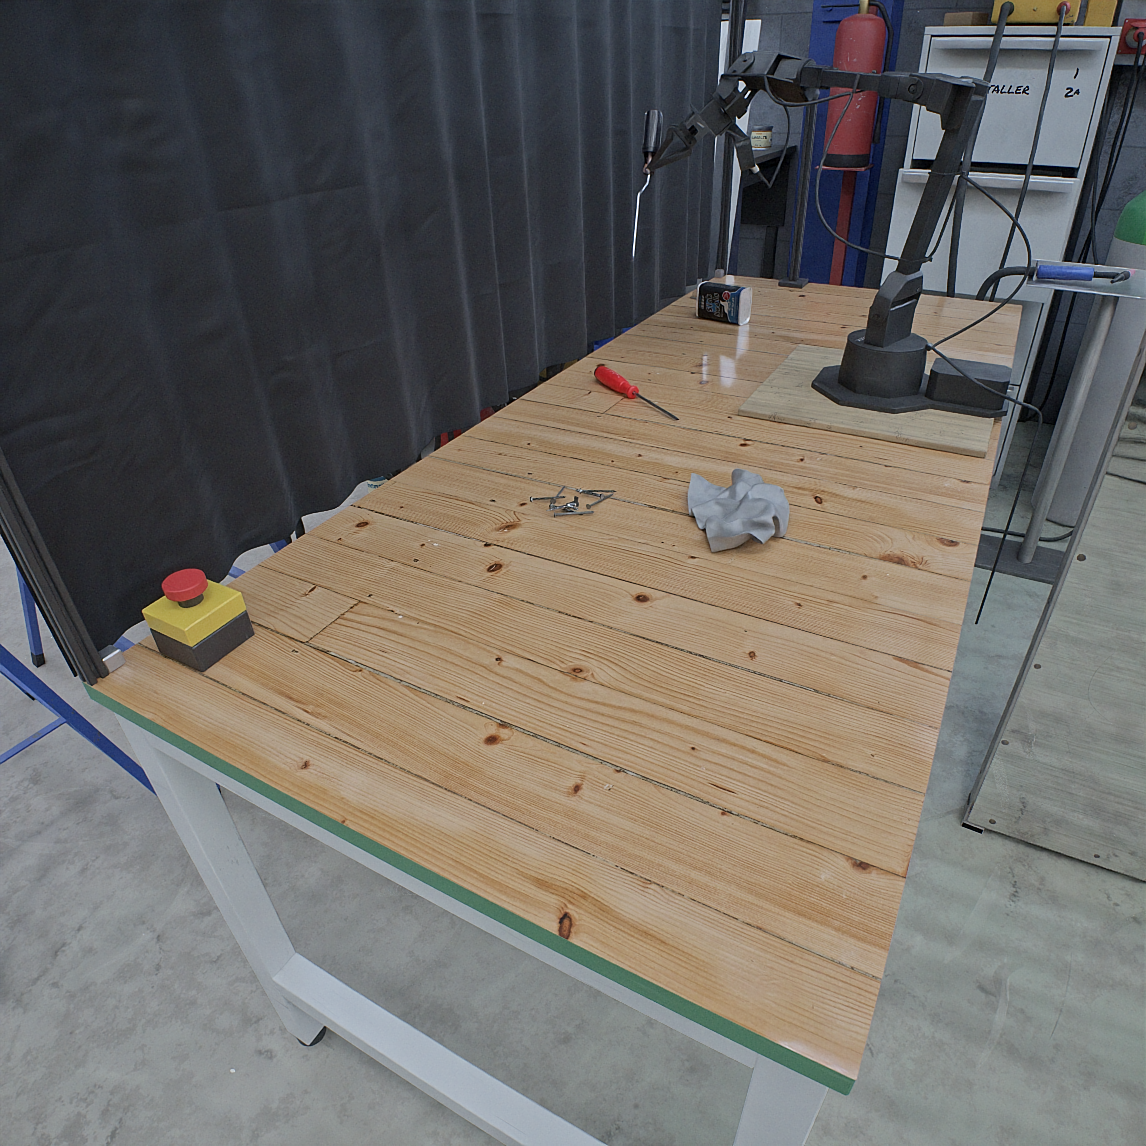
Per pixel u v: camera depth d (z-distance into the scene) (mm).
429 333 1086
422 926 1295
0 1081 1084
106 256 651
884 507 935
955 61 1967
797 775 593
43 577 644
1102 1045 1074
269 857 1420
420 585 832
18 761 1640
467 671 711
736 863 529
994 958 1199
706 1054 1104
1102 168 2442
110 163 648
